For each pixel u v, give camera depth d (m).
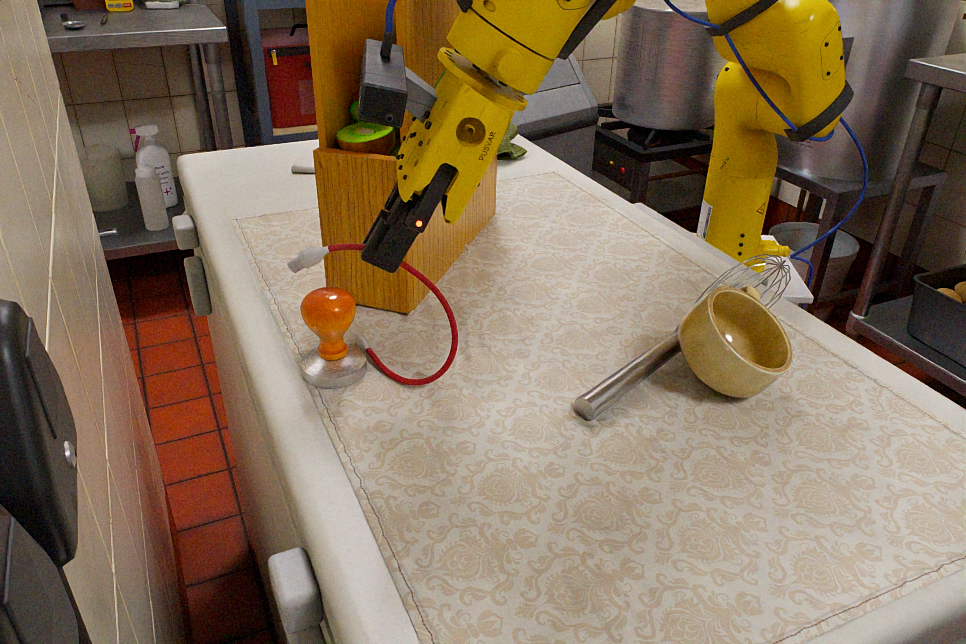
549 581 0.489
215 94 2.167
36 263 0.581
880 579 0.496
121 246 2.257
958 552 0.517
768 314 0.675
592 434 0.617
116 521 0.712
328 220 0.748
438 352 0.718
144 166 2.271
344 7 0.707
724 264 0.892
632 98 2.722
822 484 0.572
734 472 0.582
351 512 0.540
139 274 2.663
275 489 0.698
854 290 2.346
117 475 0.799
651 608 0.473
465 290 0.824
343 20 0.710
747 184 1.095
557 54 0.541
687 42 2.552
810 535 0.528
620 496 0.557
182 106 2.695
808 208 2.680
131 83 2.593
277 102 2.441
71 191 0.987
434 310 0.786
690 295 0.823
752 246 1.154
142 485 1.065
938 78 1.621
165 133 2.714
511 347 0.728
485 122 0.531
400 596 0.479
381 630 0.457
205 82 2.632
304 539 0.545
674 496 0.558
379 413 0.637
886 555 0.514
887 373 0.703
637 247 0.925
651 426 0.626
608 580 0.491
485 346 0.729
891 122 2.060
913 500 0.559
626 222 0.990
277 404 0.647
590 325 0.765
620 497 0.556
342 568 0.497
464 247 0.904
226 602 1.489
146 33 1.997
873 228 2.603
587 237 0.948
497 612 0.468
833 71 0.952
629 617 0.467
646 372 0.660
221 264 0.872
